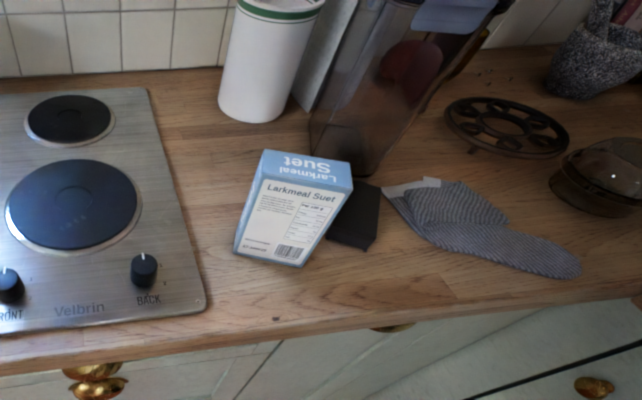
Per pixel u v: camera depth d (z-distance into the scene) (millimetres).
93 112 609
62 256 439
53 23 639
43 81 698
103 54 693
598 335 547
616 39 669
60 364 396
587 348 561
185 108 654
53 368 402
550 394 610
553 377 603
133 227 469
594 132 630
